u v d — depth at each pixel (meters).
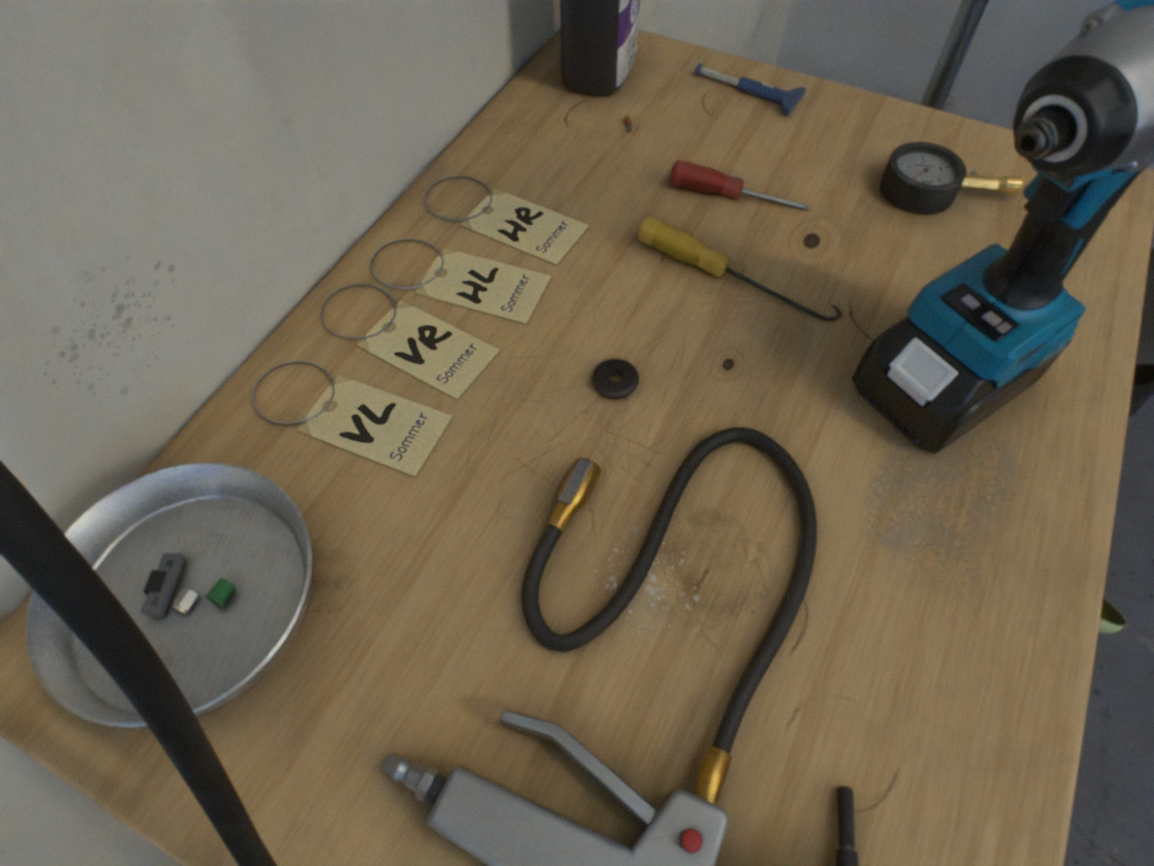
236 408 0.512
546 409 0.509
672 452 0.490
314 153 0.525
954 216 0.608
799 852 0.365
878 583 0.440
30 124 0.348
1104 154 0.305
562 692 0.408
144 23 0.379
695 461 0.475
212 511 0.452
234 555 0.436
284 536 0.442
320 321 0.554
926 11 1.583
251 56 0.446
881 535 0.456
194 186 0.445
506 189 0.630
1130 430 1.465
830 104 0.690
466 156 0.654
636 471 0.482
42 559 0.131
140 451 0.486
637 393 0.515
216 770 0.202
